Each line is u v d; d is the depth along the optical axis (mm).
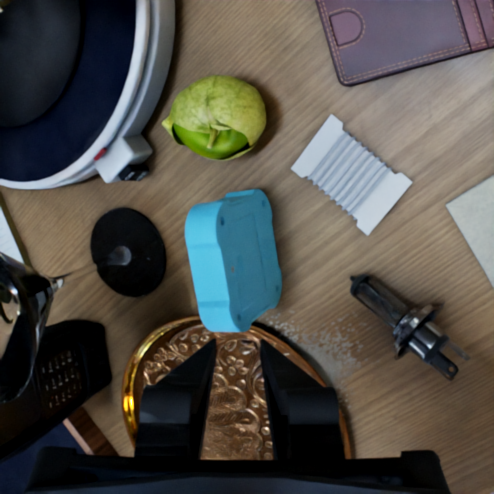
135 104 398
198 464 204
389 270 382
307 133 384
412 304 380
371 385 405
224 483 183
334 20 352
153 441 212
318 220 395
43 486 187
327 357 414
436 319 375
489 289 356
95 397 523
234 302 352
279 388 244
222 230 345
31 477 194
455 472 392
